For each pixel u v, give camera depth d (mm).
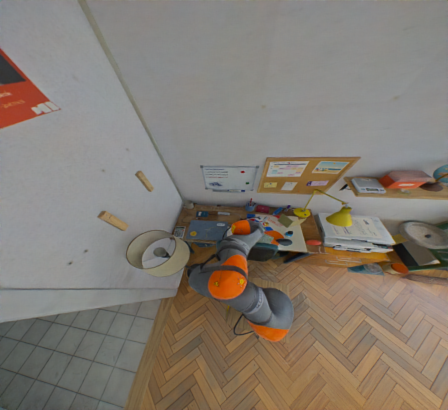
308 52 495
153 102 700
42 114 398
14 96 348
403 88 543
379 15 416
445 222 1240
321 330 1246
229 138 816
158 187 1024
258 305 547
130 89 664
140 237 745
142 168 836
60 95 436
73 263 515
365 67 509
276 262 1663
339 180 987
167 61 562
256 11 436
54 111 426
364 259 1141
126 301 780
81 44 478
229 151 894
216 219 1319
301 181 1026
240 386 1081
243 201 1374
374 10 410
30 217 396
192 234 1211
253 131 763
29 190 389
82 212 530
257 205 1329
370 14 416
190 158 985
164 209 1140
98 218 594
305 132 733
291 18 439
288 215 1276
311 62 515
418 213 1192
